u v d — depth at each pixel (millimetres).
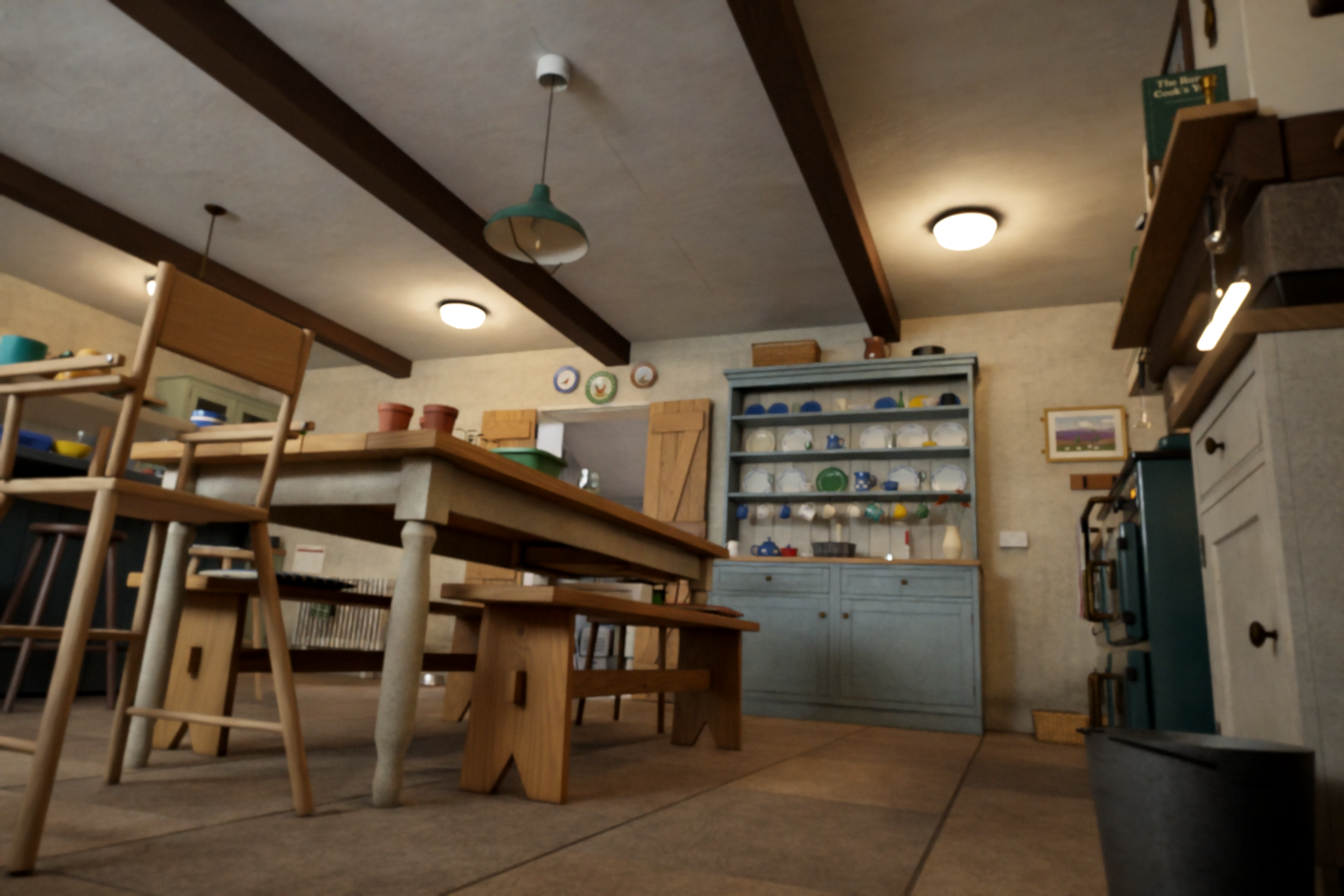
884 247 4501
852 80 3218
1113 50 2983
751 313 5481
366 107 3559
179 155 4009
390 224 4568
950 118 3407
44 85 3538
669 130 3594
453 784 1991
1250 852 981
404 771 2138
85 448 3367
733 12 2701
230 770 2006
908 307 5248
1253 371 1382
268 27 3117
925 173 3800
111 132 3853
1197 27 2502
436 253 4882
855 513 5019
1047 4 2796
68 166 4167
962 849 1609
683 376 5924
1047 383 5030
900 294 5066
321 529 2520
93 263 5301
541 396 6314
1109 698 2521
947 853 1568
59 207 4317
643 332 5926
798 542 5327
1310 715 1206
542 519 2299
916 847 1606
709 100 3381
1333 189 1894
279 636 1607
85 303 5990
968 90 3235
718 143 3664
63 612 3515
